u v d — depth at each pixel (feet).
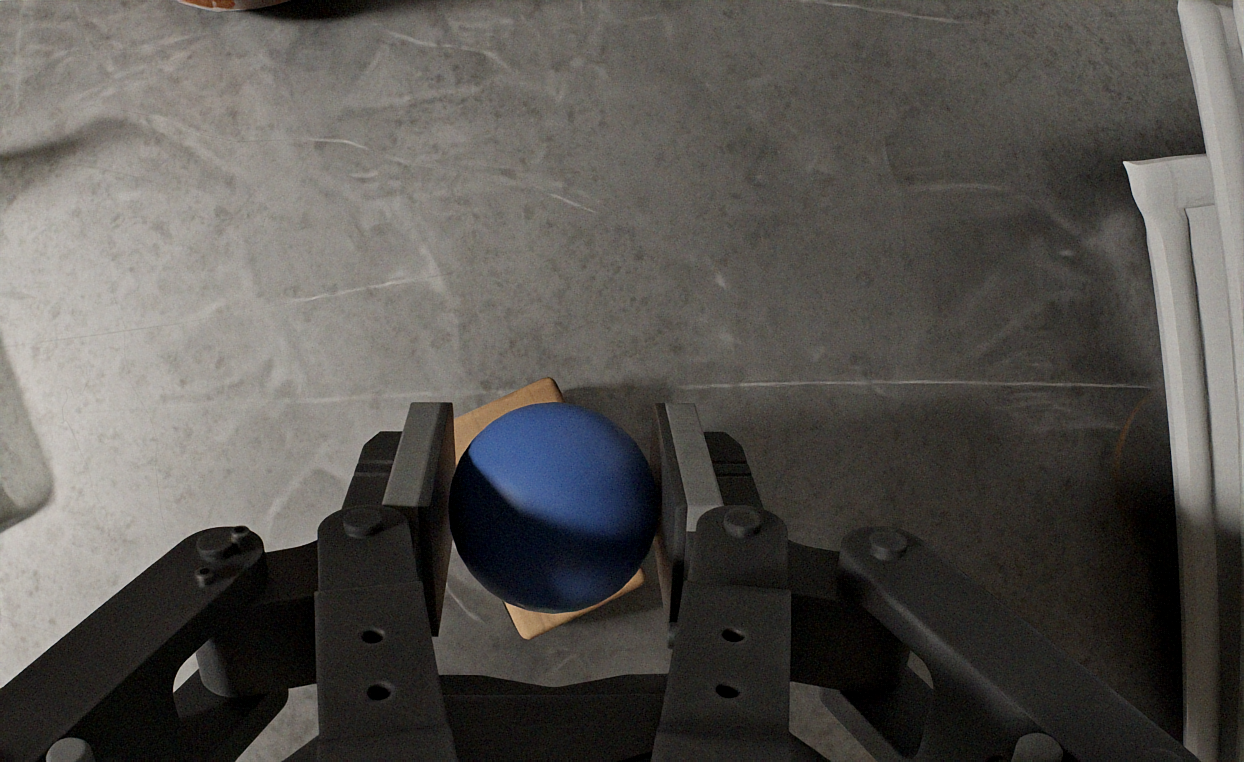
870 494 0.791
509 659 0.741
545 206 0.780
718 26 0.815
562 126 0.788
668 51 0.807
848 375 0.799
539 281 0.773
